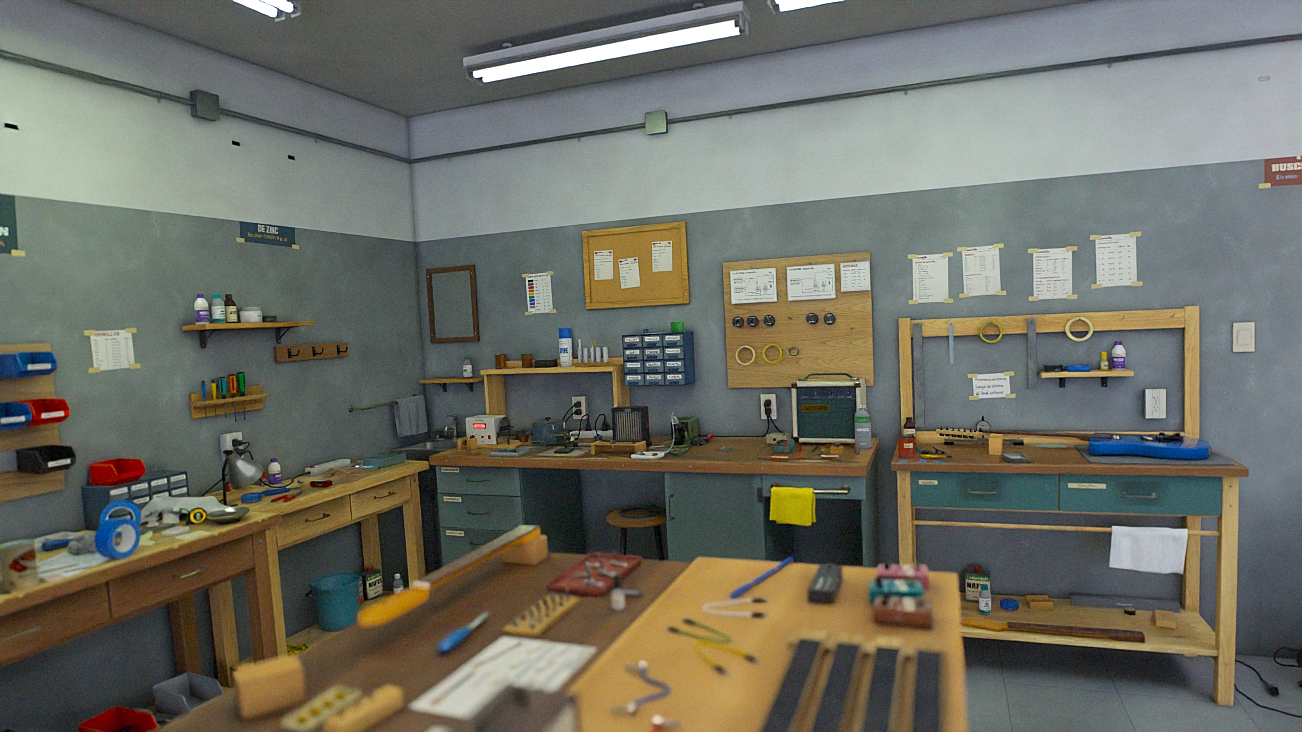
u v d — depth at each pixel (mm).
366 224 3884
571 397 3977
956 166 3222
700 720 1177
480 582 1877
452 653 1467
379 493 3424
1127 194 3000
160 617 2786
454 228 4153
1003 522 3268
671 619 1587
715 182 3608
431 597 1785
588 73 3630
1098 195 3038
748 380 3608
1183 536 2631
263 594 2641
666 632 1521
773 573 1839
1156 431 3029
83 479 2541
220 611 2942
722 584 1781
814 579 1691
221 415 3062
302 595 3431
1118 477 2687
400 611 1519
